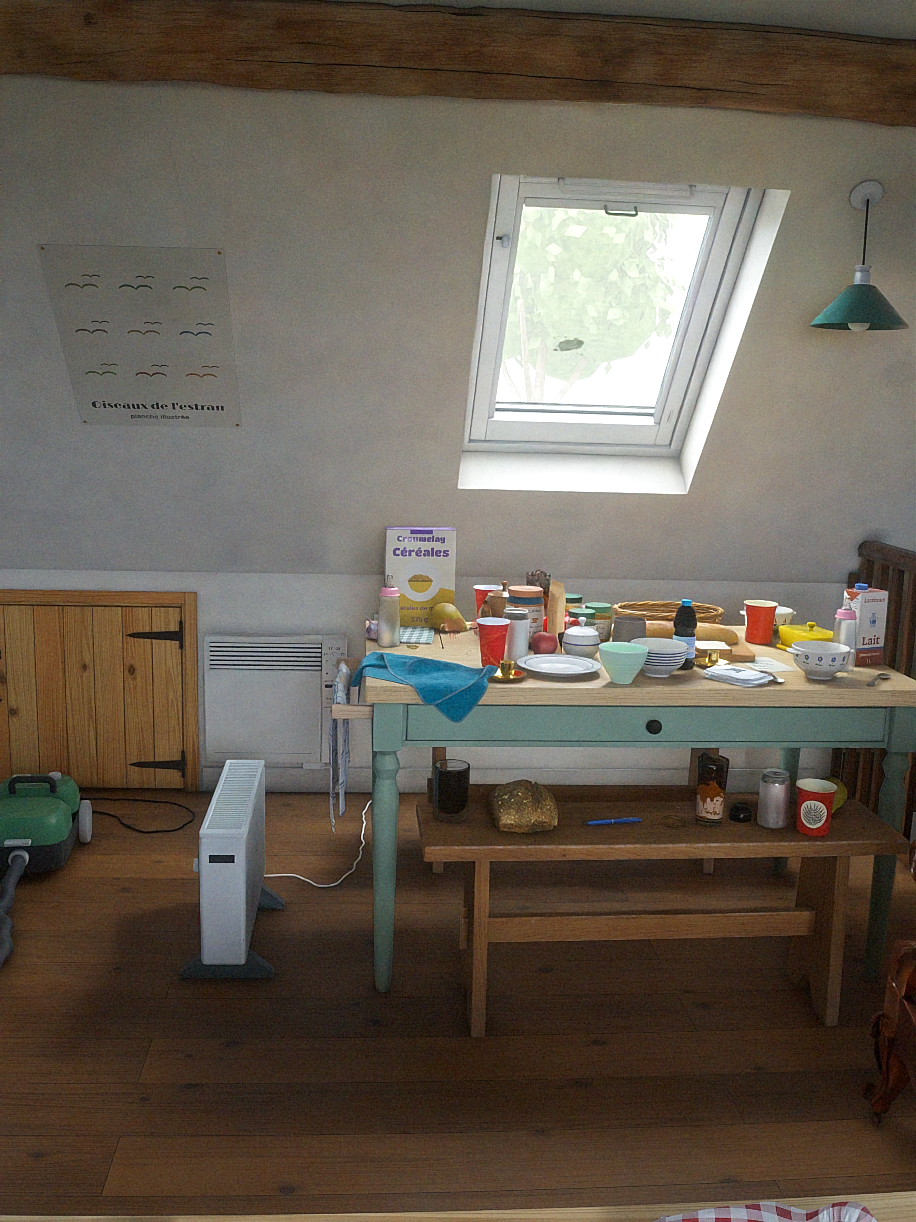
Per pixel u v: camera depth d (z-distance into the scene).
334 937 2.912
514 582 3.922
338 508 3.600
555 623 2.840
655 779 4.078
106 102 2.475
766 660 2.835
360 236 2.788
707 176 2.681
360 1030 2.477
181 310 2.948
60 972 2.677
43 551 3.717
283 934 2.919
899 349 3.137
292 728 3.876
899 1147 2.103
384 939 2.613
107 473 3.432
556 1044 2.444
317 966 2.757
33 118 2.496
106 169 2.609
